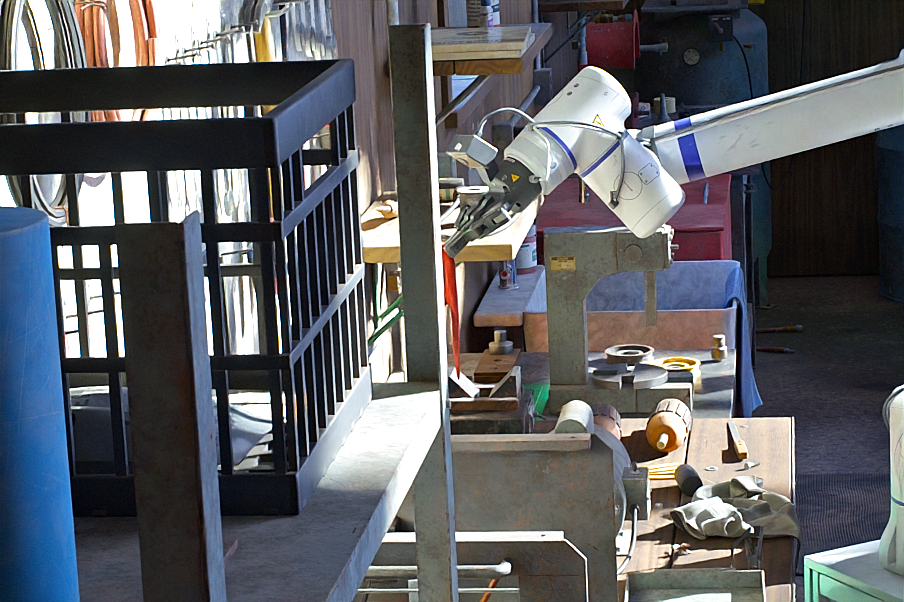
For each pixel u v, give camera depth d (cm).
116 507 180.5
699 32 941.6
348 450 195.1
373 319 457.0
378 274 463.4
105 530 177.8
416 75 210.1
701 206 677.3
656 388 489.5
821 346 904.9
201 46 305.9
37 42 250.0
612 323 580.5
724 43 942.3
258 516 179.3
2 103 208.5
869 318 944.3
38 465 147.8
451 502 216.0
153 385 126.0
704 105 854.1
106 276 177.2
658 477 432.1
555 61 813.6
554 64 810.0
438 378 215.2
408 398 210.0
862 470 750.7
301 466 180.4
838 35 999.0
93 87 207.3
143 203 289.2
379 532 181.0
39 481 148.0
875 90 392.7
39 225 146.8
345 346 200.6
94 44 257.1
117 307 277.3
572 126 380.5
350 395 200.2
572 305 491.4
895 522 411.3
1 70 208.8
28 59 247.0
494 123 641.5
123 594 163.8
